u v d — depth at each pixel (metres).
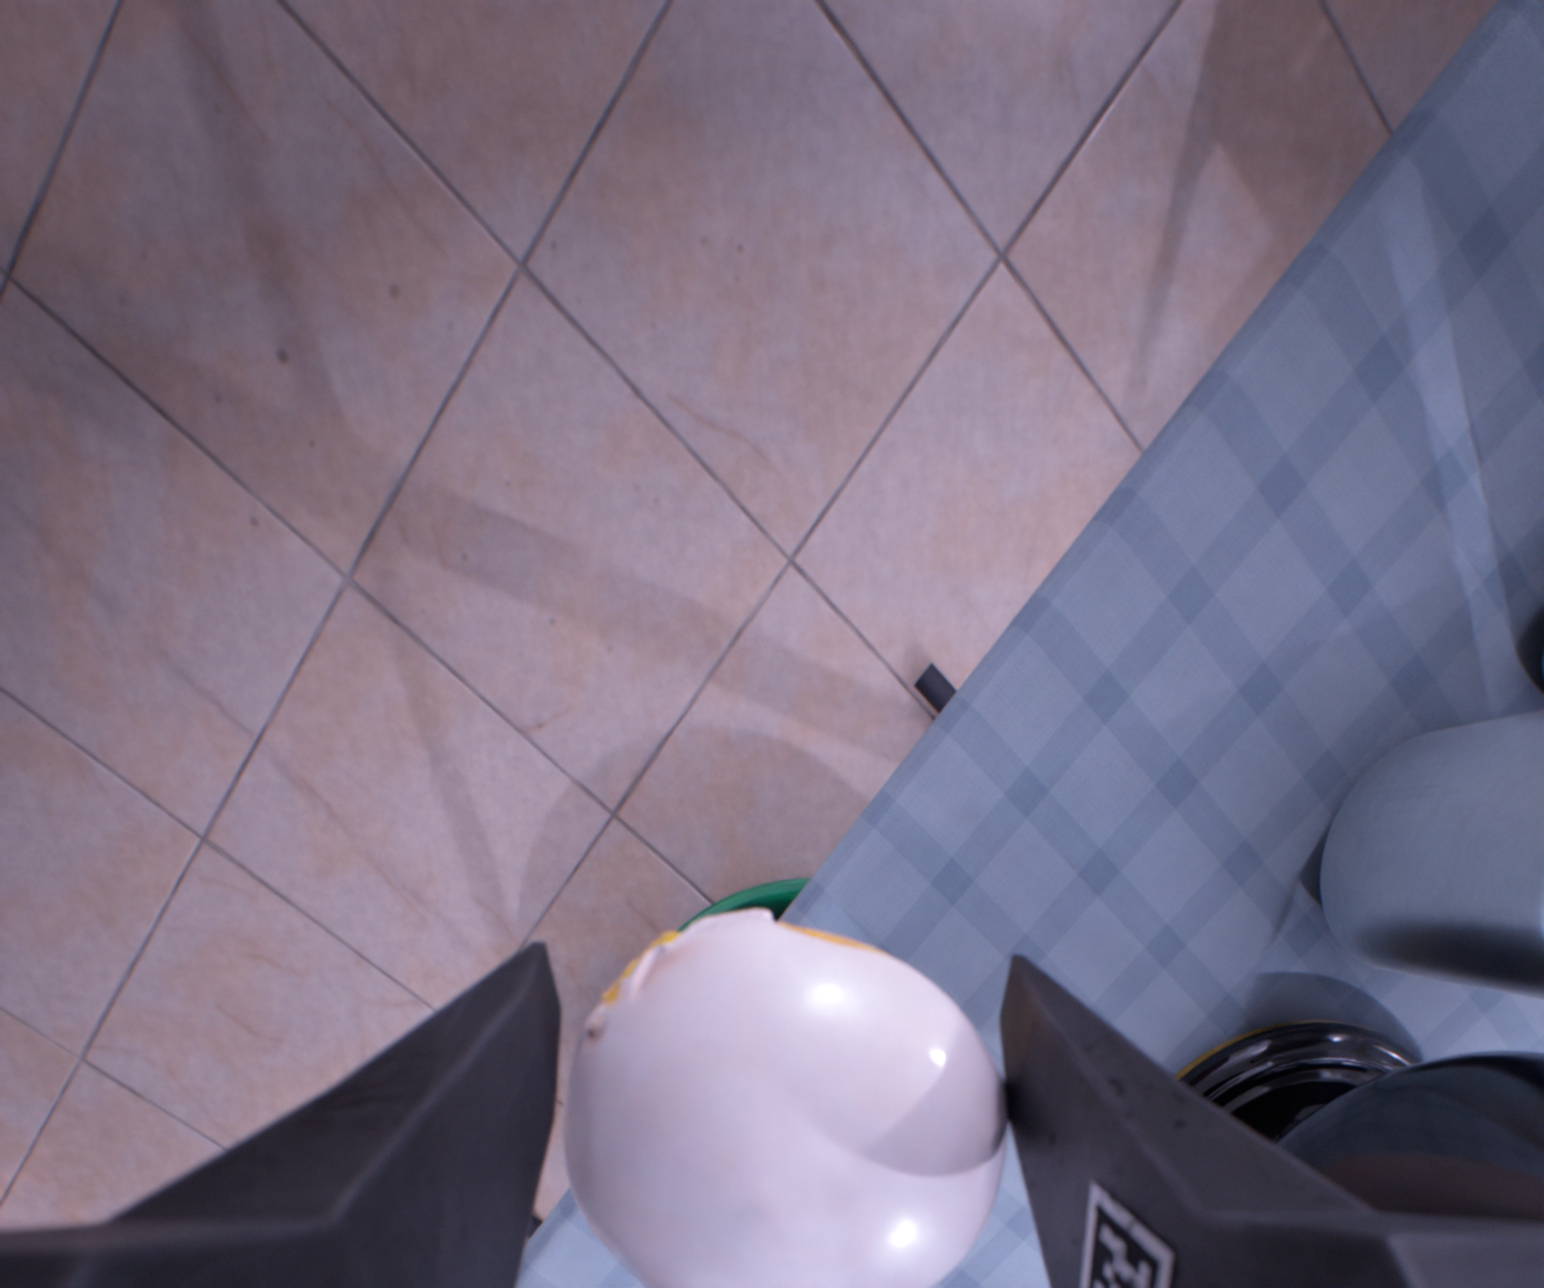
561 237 0.807
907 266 0.837
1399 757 0.253
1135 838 0.273
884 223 0.824
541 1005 0.110
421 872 1.008
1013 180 0.820
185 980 1.031
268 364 0.824
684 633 0.939
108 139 0.757
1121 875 0.277
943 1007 0.111
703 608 0.932
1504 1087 0.196
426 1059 0.090
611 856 1.020
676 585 0.921
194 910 1.002
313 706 0.935
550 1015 0.114
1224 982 0.294
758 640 0.948
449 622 0.916
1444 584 0.253
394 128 0.771
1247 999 0.297
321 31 0.743
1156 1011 0.296
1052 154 0.815
